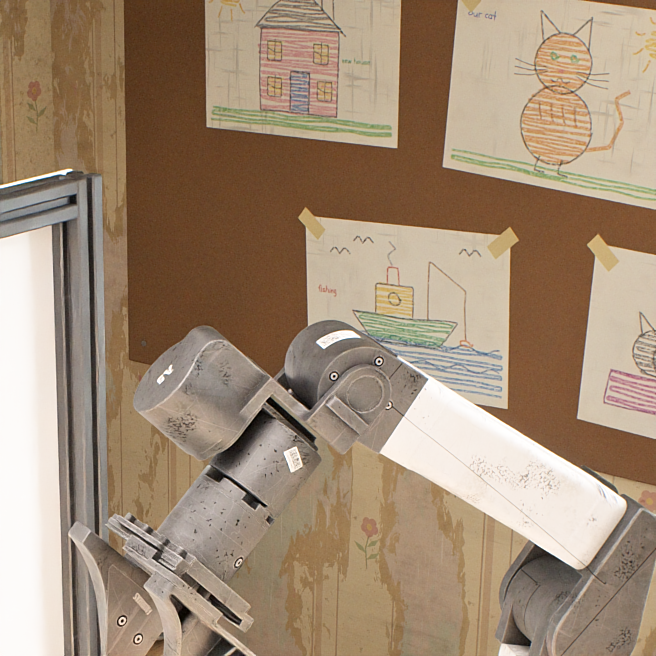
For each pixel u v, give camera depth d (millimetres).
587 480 1300
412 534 2578
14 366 1554
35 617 1650
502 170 2316
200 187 2639
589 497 1297
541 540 1306
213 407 1212
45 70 2758
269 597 2785
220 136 2589
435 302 2436
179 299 2724
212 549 1234
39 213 1492
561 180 2268
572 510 1299
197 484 1251
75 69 2736
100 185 1536
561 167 2263
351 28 2400
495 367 2405
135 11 2624
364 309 2513
